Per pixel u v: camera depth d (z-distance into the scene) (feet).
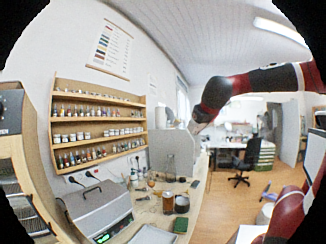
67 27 0.674
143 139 3.094
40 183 0.402
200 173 2.883
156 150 3.228
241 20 1.341
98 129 1.918
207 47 3.873
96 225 0.639
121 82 2.473
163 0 1.351
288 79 0.283
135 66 2.926
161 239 0.848
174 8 1.714
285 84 0.343
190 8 1.621
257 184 4.139
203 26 2.456
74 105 1.405
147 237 0.882
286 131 4.803
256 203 2.705
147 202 1.753
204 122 1.186
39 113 0.787
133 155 2.884
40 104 0.786
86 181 1.550
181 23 2.487
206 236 2.124
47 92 0.876
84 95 1.398
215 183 5.931
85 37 1.214
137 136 3.085
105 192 1.071
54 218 0.289
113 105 2.271
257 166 5.636
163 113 3.306
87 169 1.521
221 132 9.409
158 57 4.344
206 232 2.332
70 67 1.181
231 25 1.875
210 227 2.541
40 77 0.665
